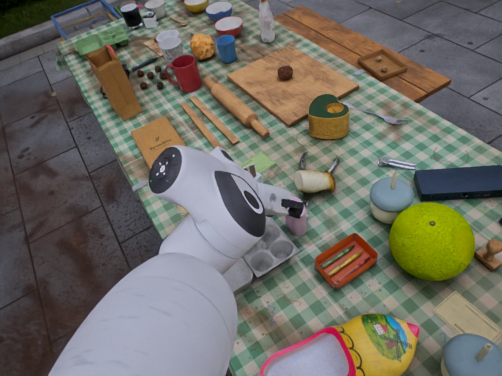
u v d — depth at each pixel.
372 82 1.217
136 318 0.239
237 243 0.507
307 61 1.323
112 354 0.214
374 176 0.965
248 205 0.509
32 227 2.034
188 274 0.296
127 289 0.272
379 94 1.172
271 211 0.693
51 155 2.416
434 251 0.685
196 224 0.515
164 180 0.515
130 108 1.277
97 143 2.424
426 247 0.689
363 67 1.740
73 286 1.752
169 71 1.453
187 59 1.329
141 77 1.455
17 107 2.863
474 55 2.419
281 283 0.813
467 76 2.296
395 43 2.645
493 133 1.967
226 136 1.142
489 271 0.761
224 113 1.230
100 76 1.183
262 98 1.223
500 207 0.851
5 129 2.693
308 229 0.891
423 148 1.001
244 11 1.689
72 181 2.224
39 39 3.492
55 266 1.842
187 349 0.237
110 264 1.800
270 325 0.758
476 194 0.864
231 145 1.124
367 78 1.234
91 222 1.992
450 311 0.722
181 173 0.508
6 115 2.813
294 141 1.094
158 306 0.252
